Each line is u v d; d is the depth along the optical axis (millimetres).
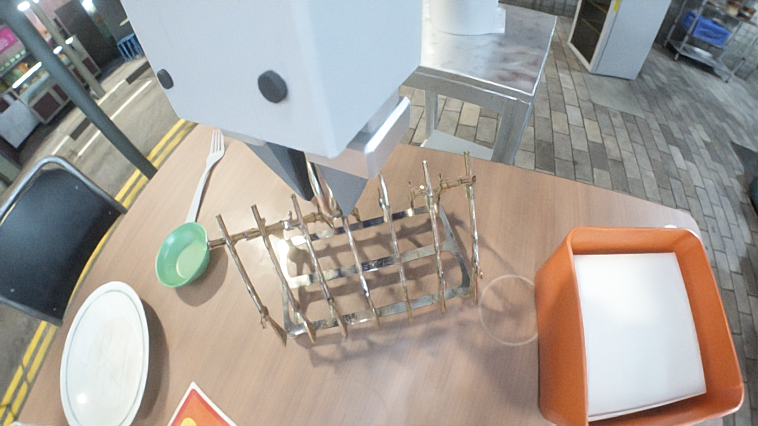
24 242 329
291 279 212
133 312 206
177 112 69
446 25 485
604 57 1441
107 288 220
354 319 188
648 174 1052
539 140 1269
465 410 154
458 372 171
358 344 192
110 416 146
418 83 461
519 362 167
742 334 526
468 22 462
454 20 468
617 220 215
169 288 235
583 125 1298
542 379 148
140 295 233
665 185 998
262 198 287
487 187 258
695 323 111
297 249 246
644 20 1126
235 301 222
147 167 1074
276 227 167
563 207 233
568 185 246
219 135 373
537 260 209
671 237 137
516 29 489
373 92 57
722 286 660
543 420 139
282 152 97
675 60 1682
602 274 146
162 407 164
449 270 217
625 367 110
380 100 62
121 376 175
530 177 258
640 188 1016
